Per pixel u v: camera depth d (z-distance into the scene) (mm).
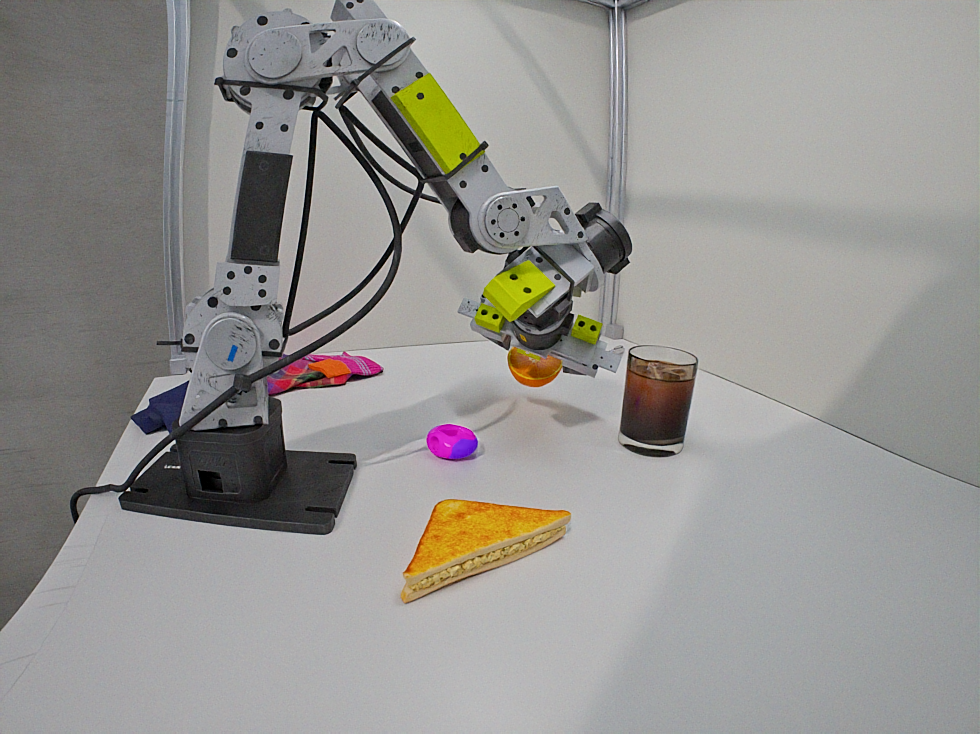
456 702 236
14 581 1011
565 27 877
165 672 226
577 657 269
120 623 253
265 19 305
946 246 447
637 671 255
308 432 565
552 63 892
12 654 229
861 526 377
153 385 693
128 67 836
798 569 331
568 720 223
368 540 379
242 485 389
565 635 288
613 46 918
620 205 1014
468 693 243
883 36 478
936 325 464
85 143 844
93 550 314
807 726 205
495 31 829
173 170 673
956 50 431
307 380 705
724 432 599
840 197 561
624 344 1026
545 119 924
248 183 338
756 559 350
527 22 845
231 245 351
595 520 416
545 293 457
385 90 359
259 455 393
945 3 439
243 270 354
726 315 803
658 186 915
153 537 344
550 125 932
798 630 269
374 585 329
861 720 207
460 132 387
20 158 803
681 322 907
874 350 544
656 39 829
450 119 381
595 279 484
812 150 587
